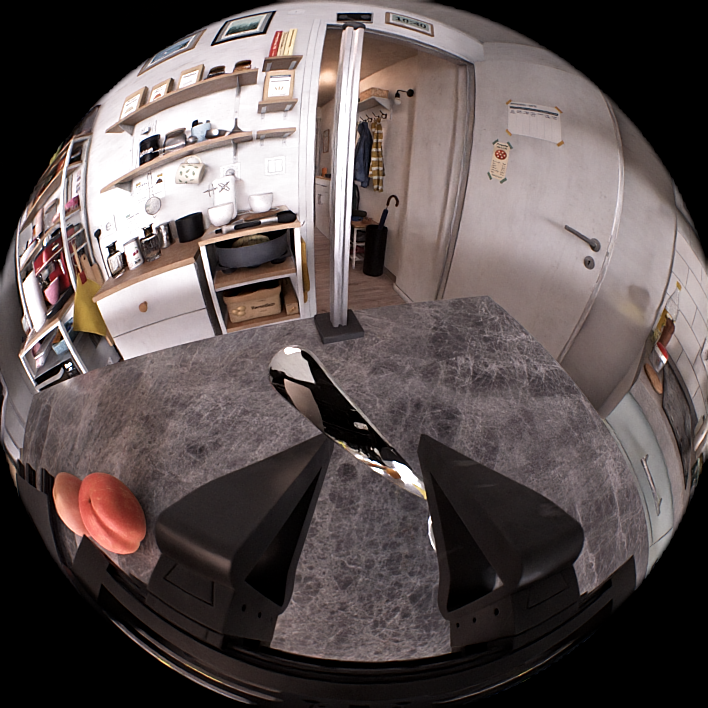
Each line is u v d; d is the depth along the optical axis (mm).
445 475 70
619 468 183
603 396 685
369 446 89
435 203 1377
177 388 272
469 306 450
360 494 204
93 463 161
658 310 336
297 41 271
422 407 278
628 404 272
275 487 54
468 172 995
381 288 2210
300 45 301
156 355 312
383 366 322
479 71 426
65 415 187
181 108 364
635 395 240
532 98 338
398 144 1563
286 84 426
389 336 367
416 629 104
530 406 280
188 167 511
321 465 86
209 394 272
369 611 122
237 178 726
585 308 651
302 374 84
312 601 126
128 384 264
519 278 930
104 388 249
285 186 836
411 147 1443
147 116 276
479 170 890
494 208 919
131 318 581
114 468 171
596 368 718
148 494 166
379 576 148
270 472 61
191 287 631
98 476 108
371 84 1407
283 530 65
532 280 864
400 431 255
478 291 1208
